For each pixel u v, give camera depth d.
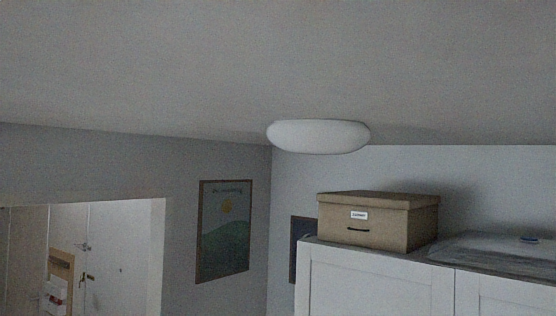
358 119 0.966
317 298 1.624
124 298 2.653
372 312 1.475
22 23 0.339
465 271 1.280
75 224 3.133
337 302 1.566
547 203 1.662
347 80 0.525
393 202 1.507
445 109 0.755
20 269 3.756
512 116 0.822
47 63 0.485
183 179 2.039
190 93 0.669
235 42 0.374
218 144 2.225
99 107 0.901
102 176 1.706
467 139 1.502
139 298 2.547
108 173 1.727
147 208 2.541
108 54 0.433
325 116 0.928
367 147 2.177
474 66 0.432
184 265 2.047
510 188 1.747
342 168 2.265
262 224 2.520
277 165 2.557
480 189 1.821
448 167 1.911
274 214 2.553
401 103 0.701
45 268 3.414
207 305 2.169
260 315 2.510
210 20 0.317
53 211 3.387
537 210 1.682
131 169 1.812
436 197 1.758
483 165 1.818
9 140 1.436
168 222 1.959
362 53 0.396
